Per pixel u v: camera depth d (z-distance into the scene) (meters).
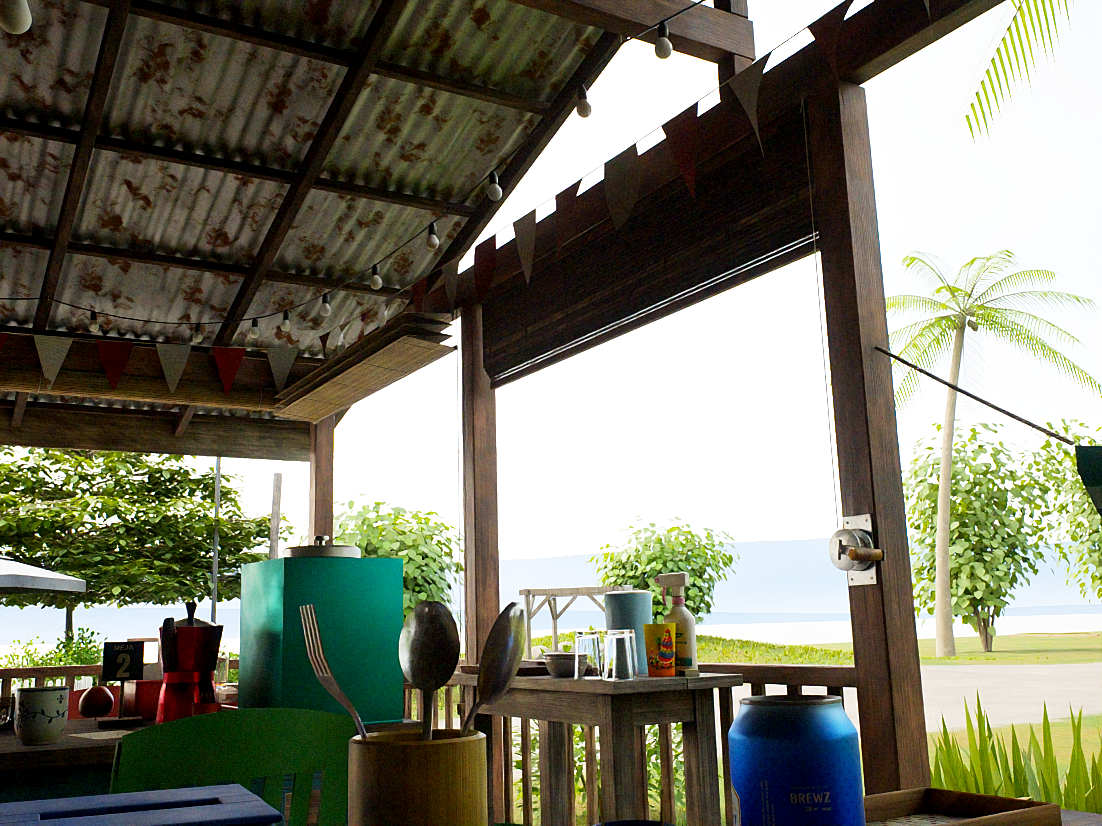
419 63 4.122
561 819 3.162
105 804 0.552
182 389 5.289
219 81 4.036
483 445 4.048
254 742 1.577
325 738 1.654
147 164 4.364
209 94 4.076
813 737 0.532
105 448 5.972
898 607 2.323
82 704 2.253
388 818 0.590
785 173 2.717
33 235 4.636
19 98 3.940
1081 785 3.034
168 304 5.240
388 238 5.075
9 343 4.949
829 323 2.502
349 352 4.662
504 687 0.614
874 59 2.472
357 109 4.296
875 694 2.300
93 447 5.941
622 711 2.515
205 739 1.538
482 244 3.983
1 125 3.961
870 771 2.295
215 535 17.056
